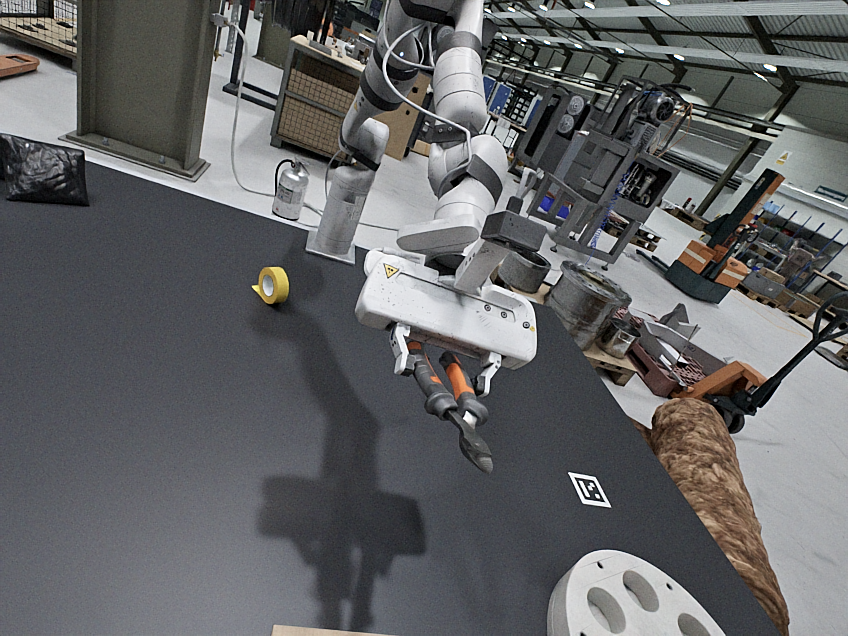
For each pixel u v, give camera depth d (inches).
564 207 305.25
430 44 25.72
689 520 32.15
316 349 31.19
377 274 17.24
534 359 43.38
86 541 16.50
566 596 20.69
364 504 22.50
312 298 36.42
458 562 21.93
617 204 210.10
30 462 17.94
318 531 20.38
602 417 39.37
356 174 40.32
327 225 42.62
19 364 21.26
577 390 41.66
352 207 41.69
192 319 28.65
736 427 118.72
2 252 26.82
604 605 22.10
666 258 348.40
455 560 21.96
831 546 97.00
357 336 34.52
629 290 214.65
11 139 30.87
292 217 114.03
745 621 26.29
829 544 97.35
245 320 30.69
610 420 39.50
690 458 77.41
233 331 29.27
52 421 19.65
